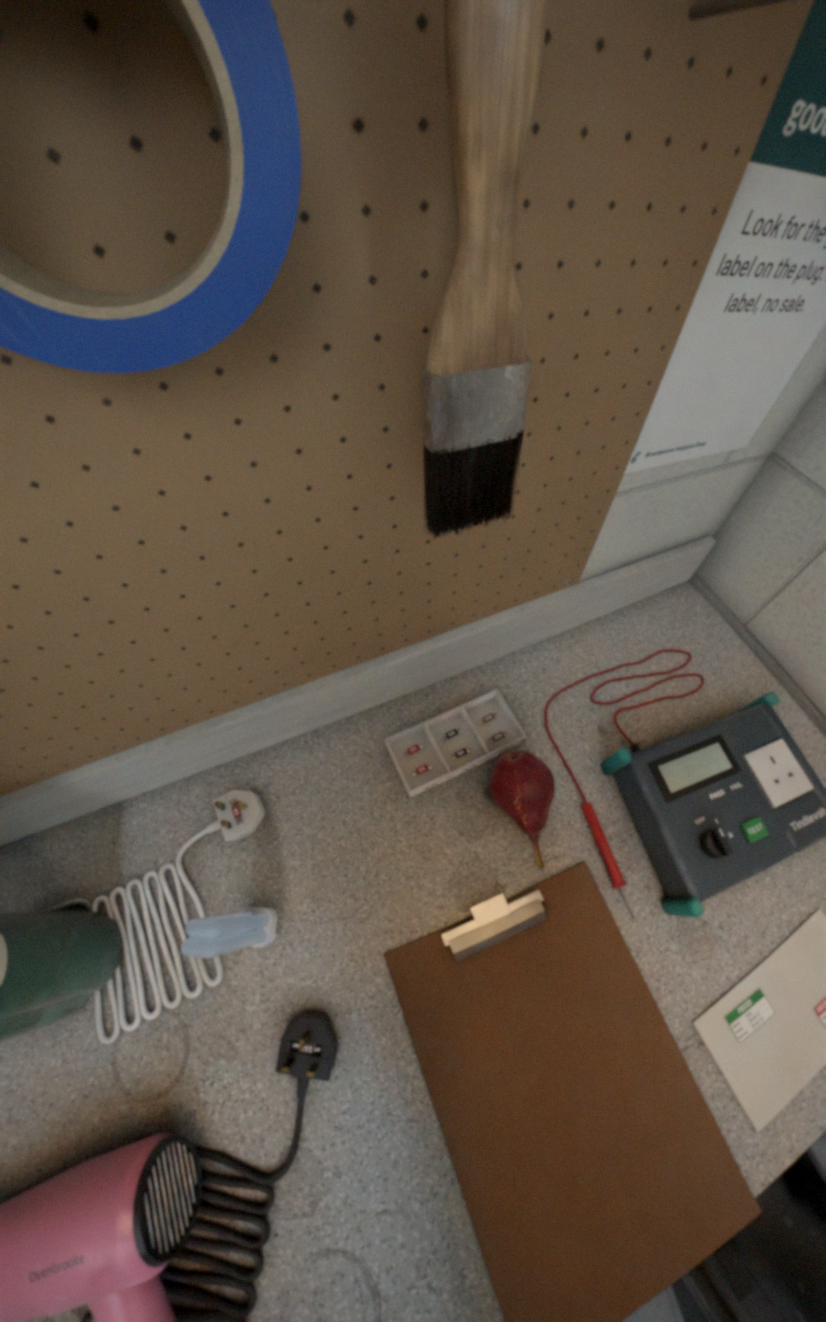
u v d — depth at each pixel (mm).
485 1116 295
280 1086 306
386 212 139
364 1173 275
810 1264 546
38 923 289
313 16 91
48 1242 198
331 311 161
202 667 313
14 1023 260
